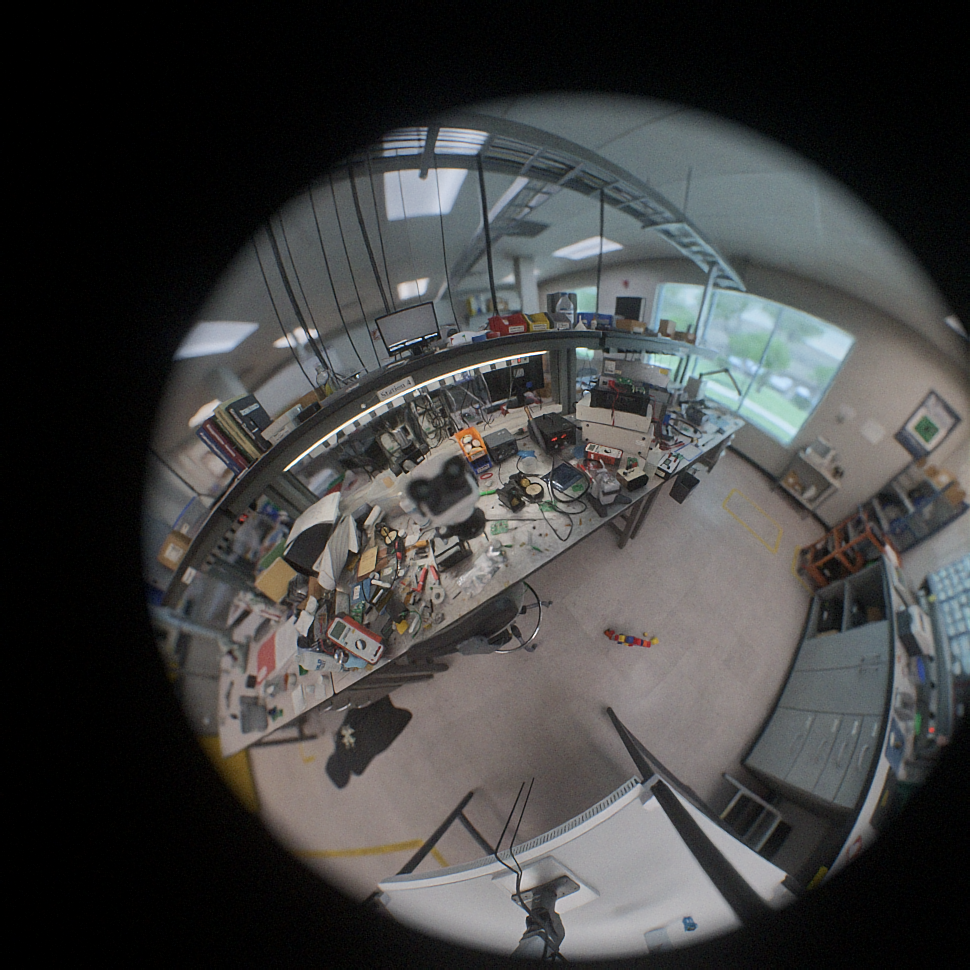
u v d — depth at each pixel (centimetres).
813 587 126.9
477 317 203.0
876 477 85.7
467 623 41.7
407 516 76.9
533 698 96.1
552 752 75.7
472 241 60.5
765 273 70.9
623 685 101.2
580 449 104.5
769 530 171.6
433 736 72.0
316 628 34.8
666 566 150.2
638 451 100.4
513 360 78.8
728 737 70.6
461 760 65.7
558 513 78.1
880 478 81.1
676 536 167.1
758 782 42.4
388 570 60.0
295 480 44.0
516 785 60.2
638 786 25.2
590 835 16.2
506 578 62.1
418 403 81.7
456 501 36.1
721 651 108.1
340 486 93.4
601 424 96.4
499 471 92.7
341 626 33.2
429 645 37.3
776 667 92.6
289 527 66.3
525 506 80.1
